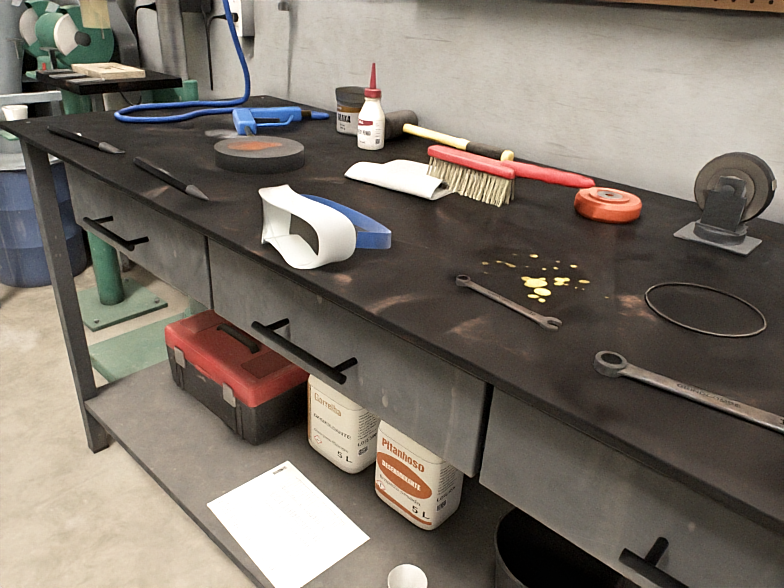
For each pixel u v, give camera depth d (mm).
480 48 1240
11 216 2360
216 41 1842
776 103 925
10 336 2175
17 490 1546
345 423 1345
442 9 1273
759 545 452
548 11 1121
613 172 1130
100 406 1581
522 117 1223
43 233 1388
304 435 1524
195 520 1287
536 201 996
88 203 1147
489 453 618
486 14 1208
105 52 1921
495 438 605
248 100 1654
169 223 945
